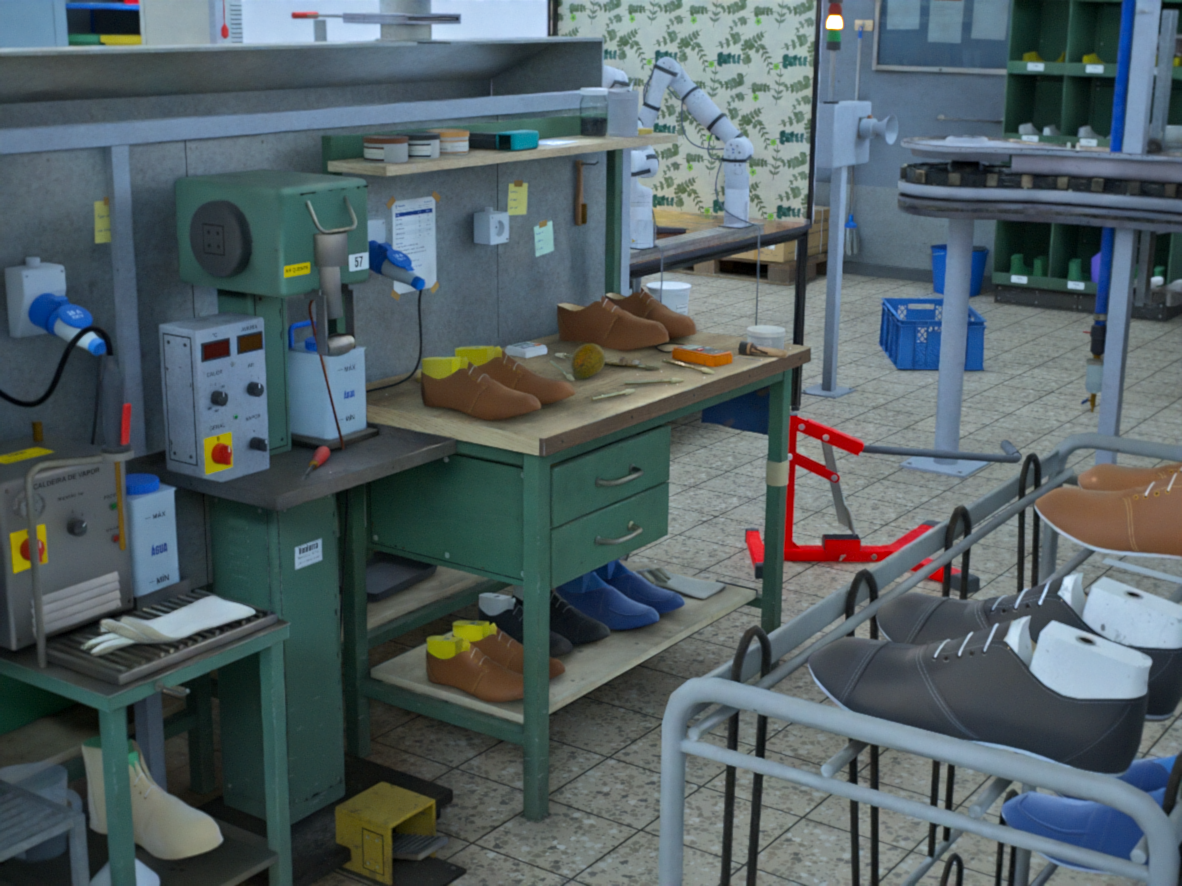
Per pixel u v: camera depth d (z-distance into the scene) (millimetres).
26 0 9180
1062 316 9333
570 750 3897
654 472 3716
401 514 3654
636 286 8807
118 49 3141
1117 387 5853
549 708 3626
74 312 2924
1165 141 5775
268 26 5824
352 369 3390
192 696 3611
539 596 3429
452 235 3966
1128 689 1358
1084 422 6989
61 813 2724
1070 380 7760
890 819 3587
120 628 2756
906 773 3801
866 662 1468
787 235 6789
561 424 3399
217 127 3289
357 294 3726
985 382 7699
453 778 3751
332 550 3370
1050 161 5762
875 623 1775
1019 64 9310
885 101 10316
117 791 2694
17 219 2968
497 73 4613
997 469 6273
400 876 3308
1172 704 1480
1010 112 9476
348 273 3168
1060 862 2009
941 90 10098
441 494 3575
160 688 2713
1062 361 8167
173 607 2947
